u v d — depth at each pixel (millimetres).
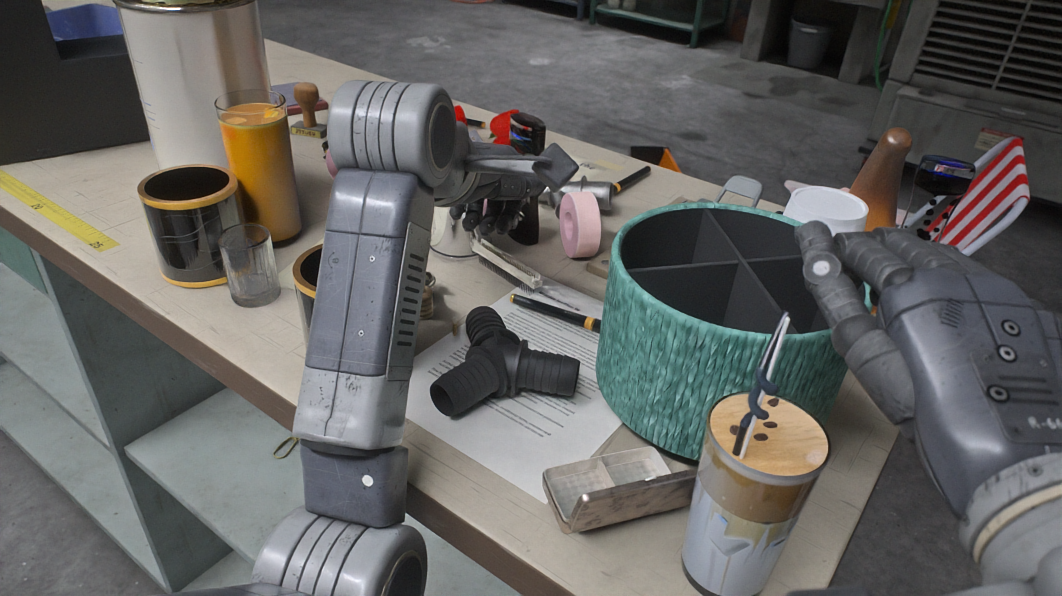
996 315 293
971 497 264
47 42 845
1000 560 240
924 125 2968
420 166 448
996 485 253
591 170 963
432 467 523
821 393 488
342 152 456
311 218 816
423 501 509
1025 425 262
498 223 667
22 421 1643
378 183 449
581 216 730
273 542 457
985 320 291
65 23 1210
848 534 494
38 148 896
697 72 4411
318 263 594
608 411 581
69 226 773
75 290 951
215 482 1056
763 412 352
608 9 5145
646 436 523
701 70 4449
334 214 450
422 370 610
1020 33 2767
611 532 484
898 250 341
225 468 1079
